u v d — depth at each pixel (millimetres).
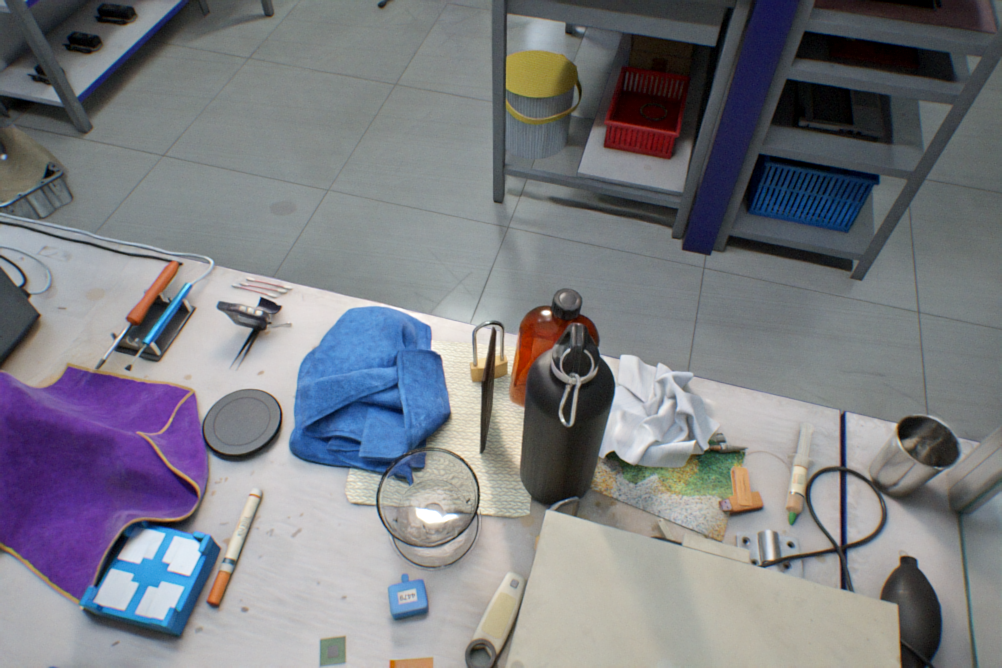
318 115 2538
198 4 2983
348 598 788
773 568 788
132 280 1065
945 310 2019
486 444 900
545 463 769
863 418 931
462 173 2357
